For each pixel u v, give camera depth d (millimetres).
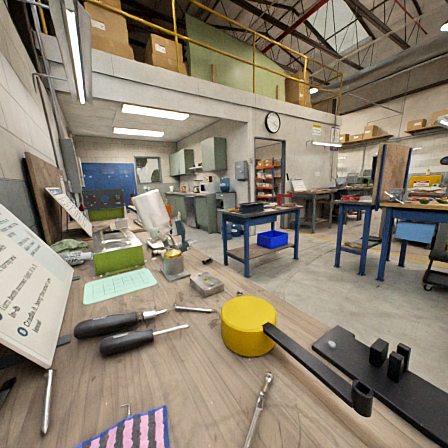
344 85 7075
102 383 293
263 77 4590
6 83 954
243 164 3981
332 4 5774
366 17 4863
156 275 629
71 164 2360
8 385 294
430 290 2051
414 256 2935
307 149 4894
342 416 243
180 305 469
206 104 3315
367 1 6019
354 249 2457
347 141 8203
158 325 405
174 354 335
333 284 2239
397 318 1682
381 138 7446
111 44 2826
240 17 6205
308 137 4844
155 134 5420
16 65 1200
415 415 235
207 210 4541
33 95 1497
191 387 280
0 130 772
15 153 879
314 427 233
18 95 1109
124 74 2624
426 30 6248
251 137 3920
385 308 1809
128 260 685
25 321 333
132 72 2668
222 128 4545
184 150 5758
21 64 1330
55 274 534
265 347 324
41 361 308
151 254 820
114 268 665
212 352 336
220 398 265
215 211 4655
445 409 240
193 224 5216
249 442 215
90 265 729
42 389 291
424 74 6392
